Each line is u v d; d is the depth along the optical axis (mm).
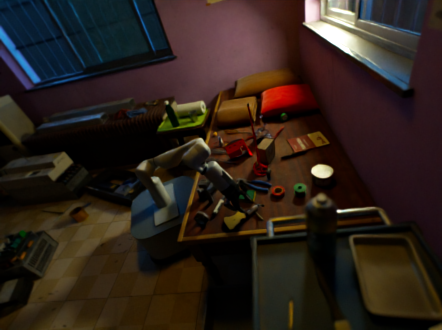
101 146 2349
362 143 982
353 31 1142
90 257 1667
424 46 532
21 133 2451
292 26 2052
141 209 1519
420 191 629
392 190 783
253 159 1335
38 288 1549
